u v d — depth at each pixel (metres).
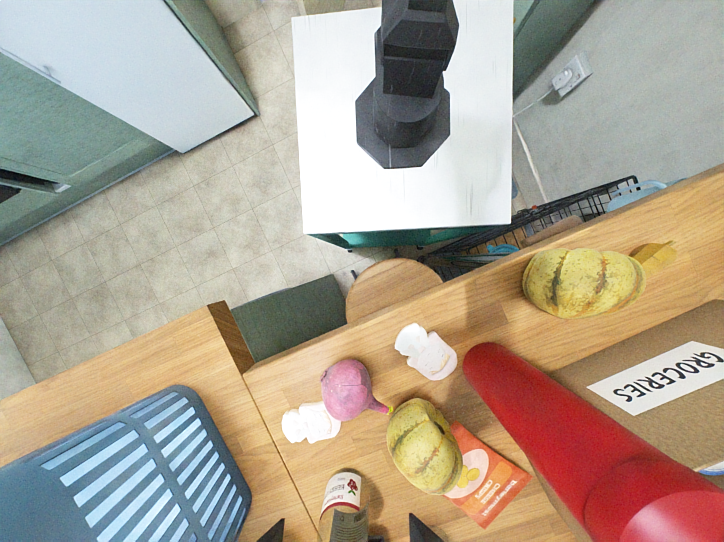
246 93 1.067
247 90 1.115
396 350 0.292
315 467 0.311
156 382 0.317
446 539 0.307
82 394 0.327
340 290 1.216
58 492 0.168
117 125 0.917
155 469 0.229
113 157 1.044
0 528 0.141
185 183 1.227
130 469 0.211
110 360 0.320
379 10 0.392
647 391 0.208
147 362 0.316
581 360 0.274
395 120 0.327
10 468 0.169
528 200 1.099
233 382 0.310
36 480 0.164
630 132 0.645
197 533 0.237
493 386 0.216
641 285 0.184
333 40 0.401
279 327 0.458
